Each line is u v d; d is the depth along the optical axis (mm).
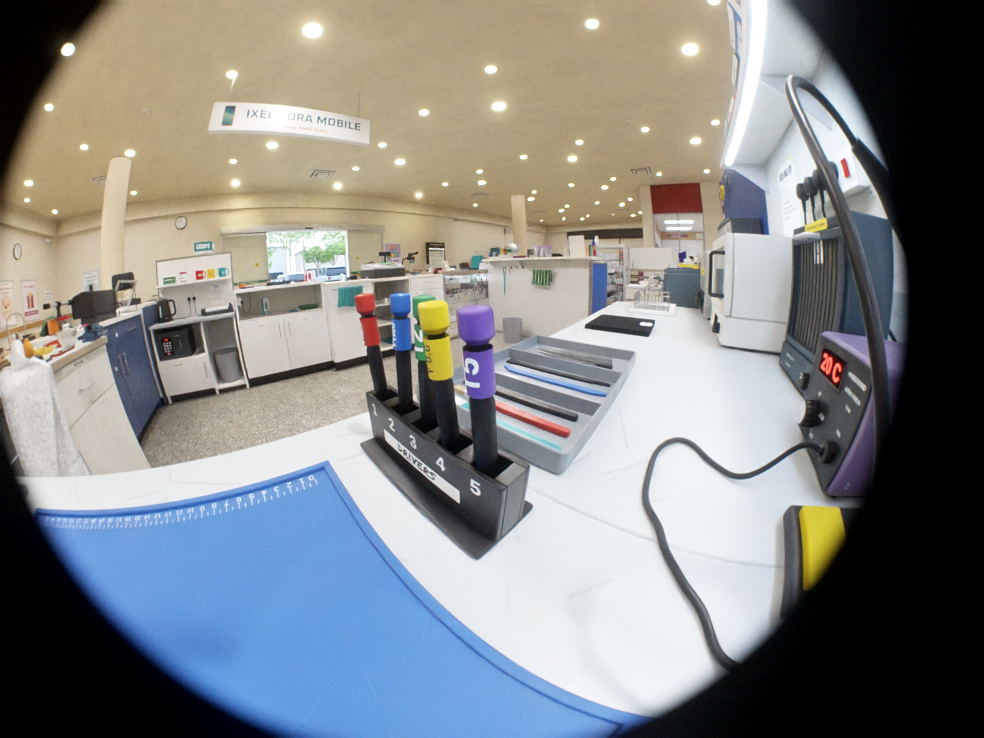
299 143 3563
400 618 60
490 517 101
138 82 748
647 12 863
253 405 1721
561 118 3224
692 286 680
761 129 220
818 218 137
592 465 153
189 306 1853
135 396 953
